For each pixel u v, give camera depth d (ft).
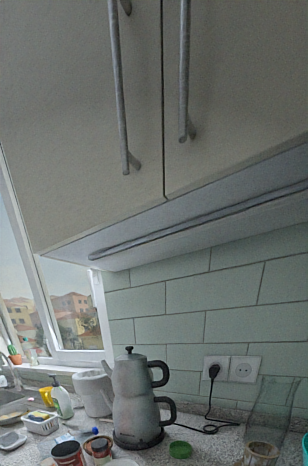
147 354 2.673
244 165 0.832
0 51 1.059
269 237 1.563
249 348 2.004
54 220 1.362
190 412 2.677
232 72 0.720
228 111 0.766
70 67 0.944
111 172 1.058
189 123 0.782
